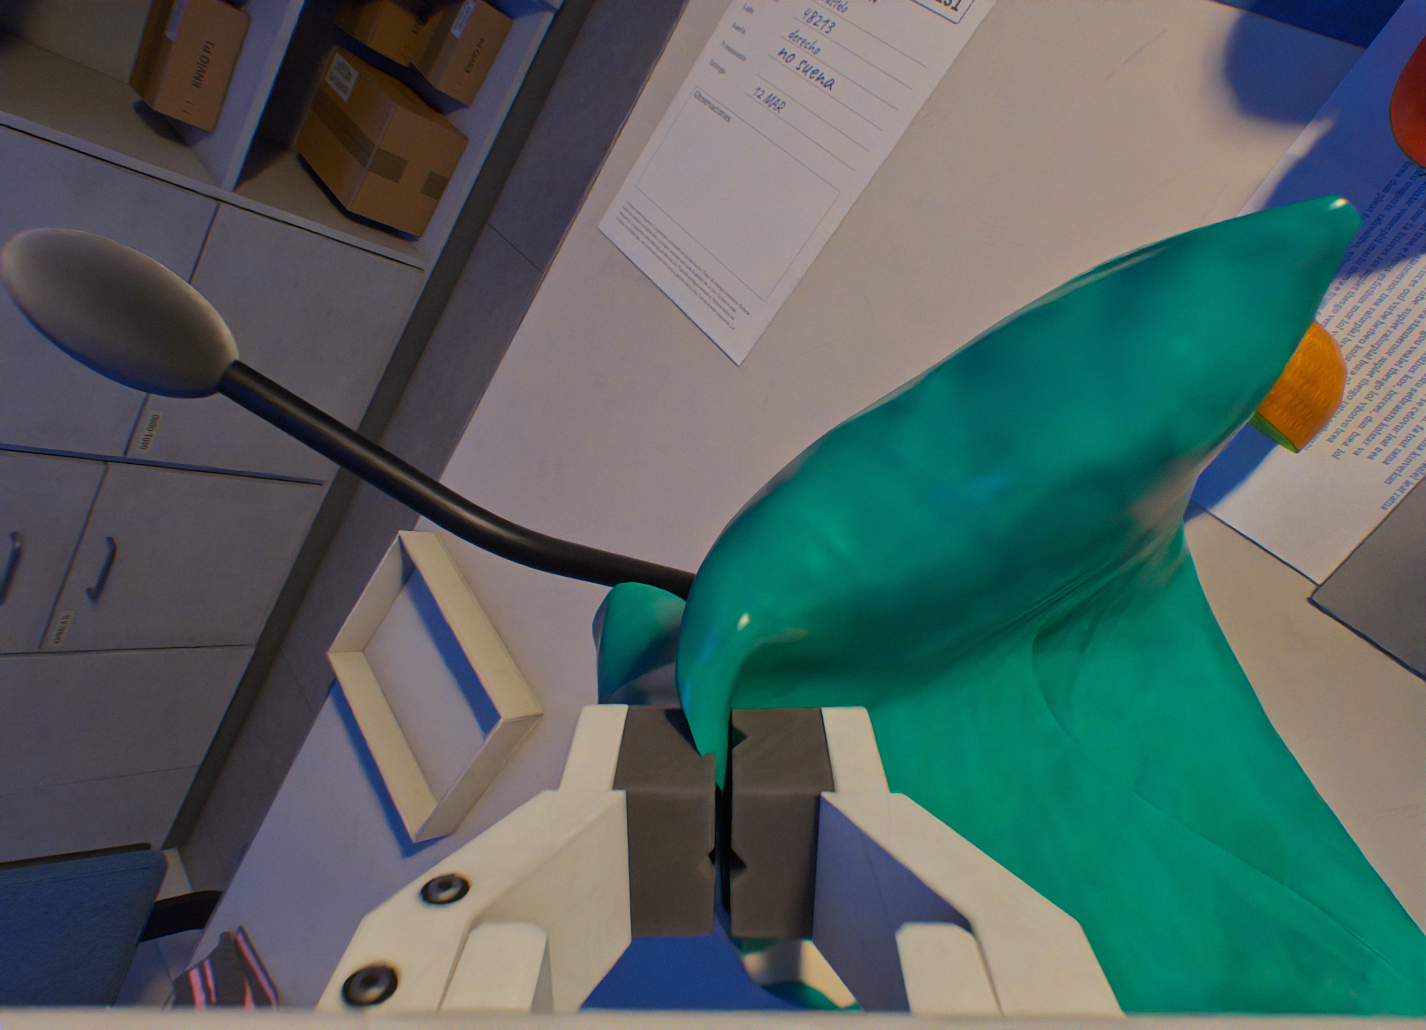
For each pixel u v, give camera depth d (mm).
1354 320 301
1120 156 352
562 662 520
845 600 90
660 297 496
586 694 506
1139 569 149
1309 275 82
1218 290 83
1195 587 175
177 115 1437
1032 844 128
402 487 183
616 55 1640
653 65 516
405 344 1897
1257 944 129
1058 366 89
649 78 518
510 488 561
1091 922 122
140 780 2115
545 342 552
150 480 1667
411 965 60
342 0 1752
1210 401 86
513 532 188
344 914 635
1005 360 94
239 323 1589
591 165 1657
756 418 450
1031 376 90
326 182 1713
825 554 91
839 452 101
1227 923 130
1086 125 361
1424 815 280
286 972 675
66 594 1704
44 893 1147
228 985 695
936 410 96
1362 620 292
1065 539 91
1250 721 172
